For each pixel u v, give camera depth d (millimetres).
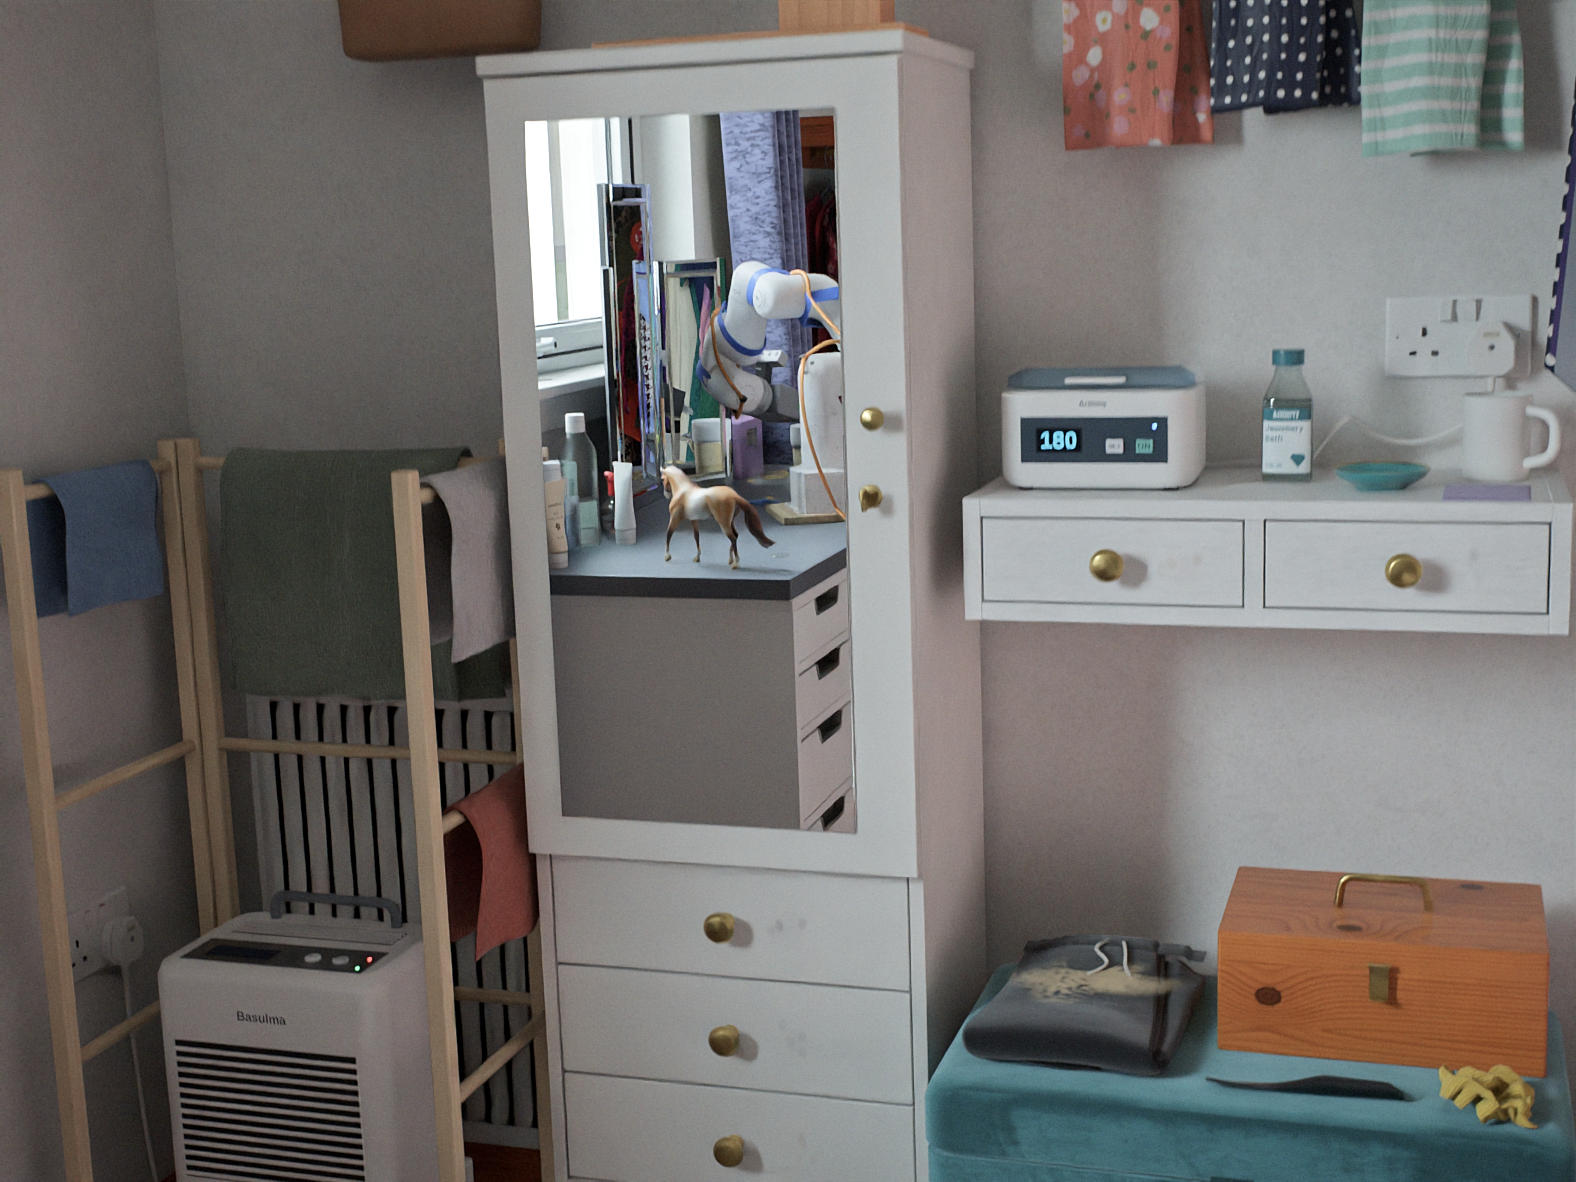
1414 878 2079
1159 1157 1951
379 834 2585
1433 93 2055
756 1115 2244
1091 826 2391
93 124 2468
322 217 2556
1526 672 2211
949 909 2250
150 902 2609
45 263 2389
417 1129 2328
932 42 2071
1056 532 2068
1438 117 2057
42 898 2295
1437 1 2045
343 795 2591
